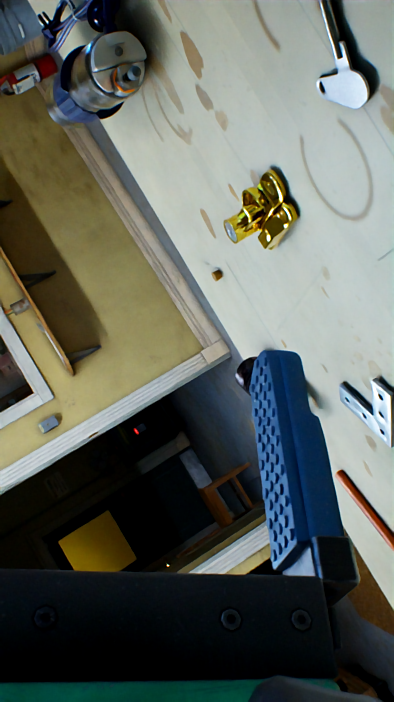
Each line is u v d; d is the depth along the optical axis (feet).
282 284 1.696
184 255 2.360
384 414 1.515
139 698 0.370
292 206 1.405
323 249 1.397
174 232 2.320
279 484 0.525
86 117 1.946
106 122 2.356
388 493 1.803
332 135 1.148
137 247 13.882
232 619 0.410
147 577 0.415
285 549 0.505
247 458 17.614
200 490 17.946
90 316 13.451
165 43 1.562
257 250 1.726
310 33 1.053
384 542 2.052
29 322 13.318
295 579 0.437
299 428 0.542
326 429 1.981
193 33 1.409
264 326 1.992
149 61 1.704
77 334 13.341
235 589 0.423
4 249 13.633
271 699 0.219
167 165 2.010
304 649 0.410
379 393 1.480
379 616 8.098
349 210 1.226
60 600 0.395
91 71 1.648
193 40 1.426
